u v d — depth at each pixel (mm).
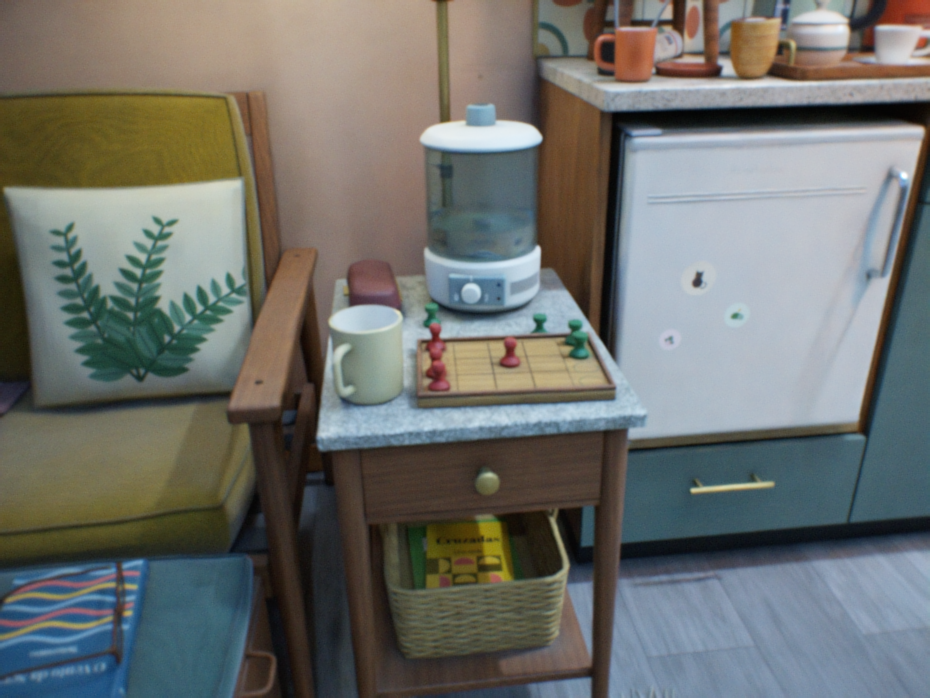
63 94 1246
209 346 1236
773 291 1214
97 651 791
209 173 1289
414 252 1614
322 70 1444
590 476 903
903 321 1278
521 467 887
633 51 1079
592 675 1046
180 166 1276
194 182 1285
